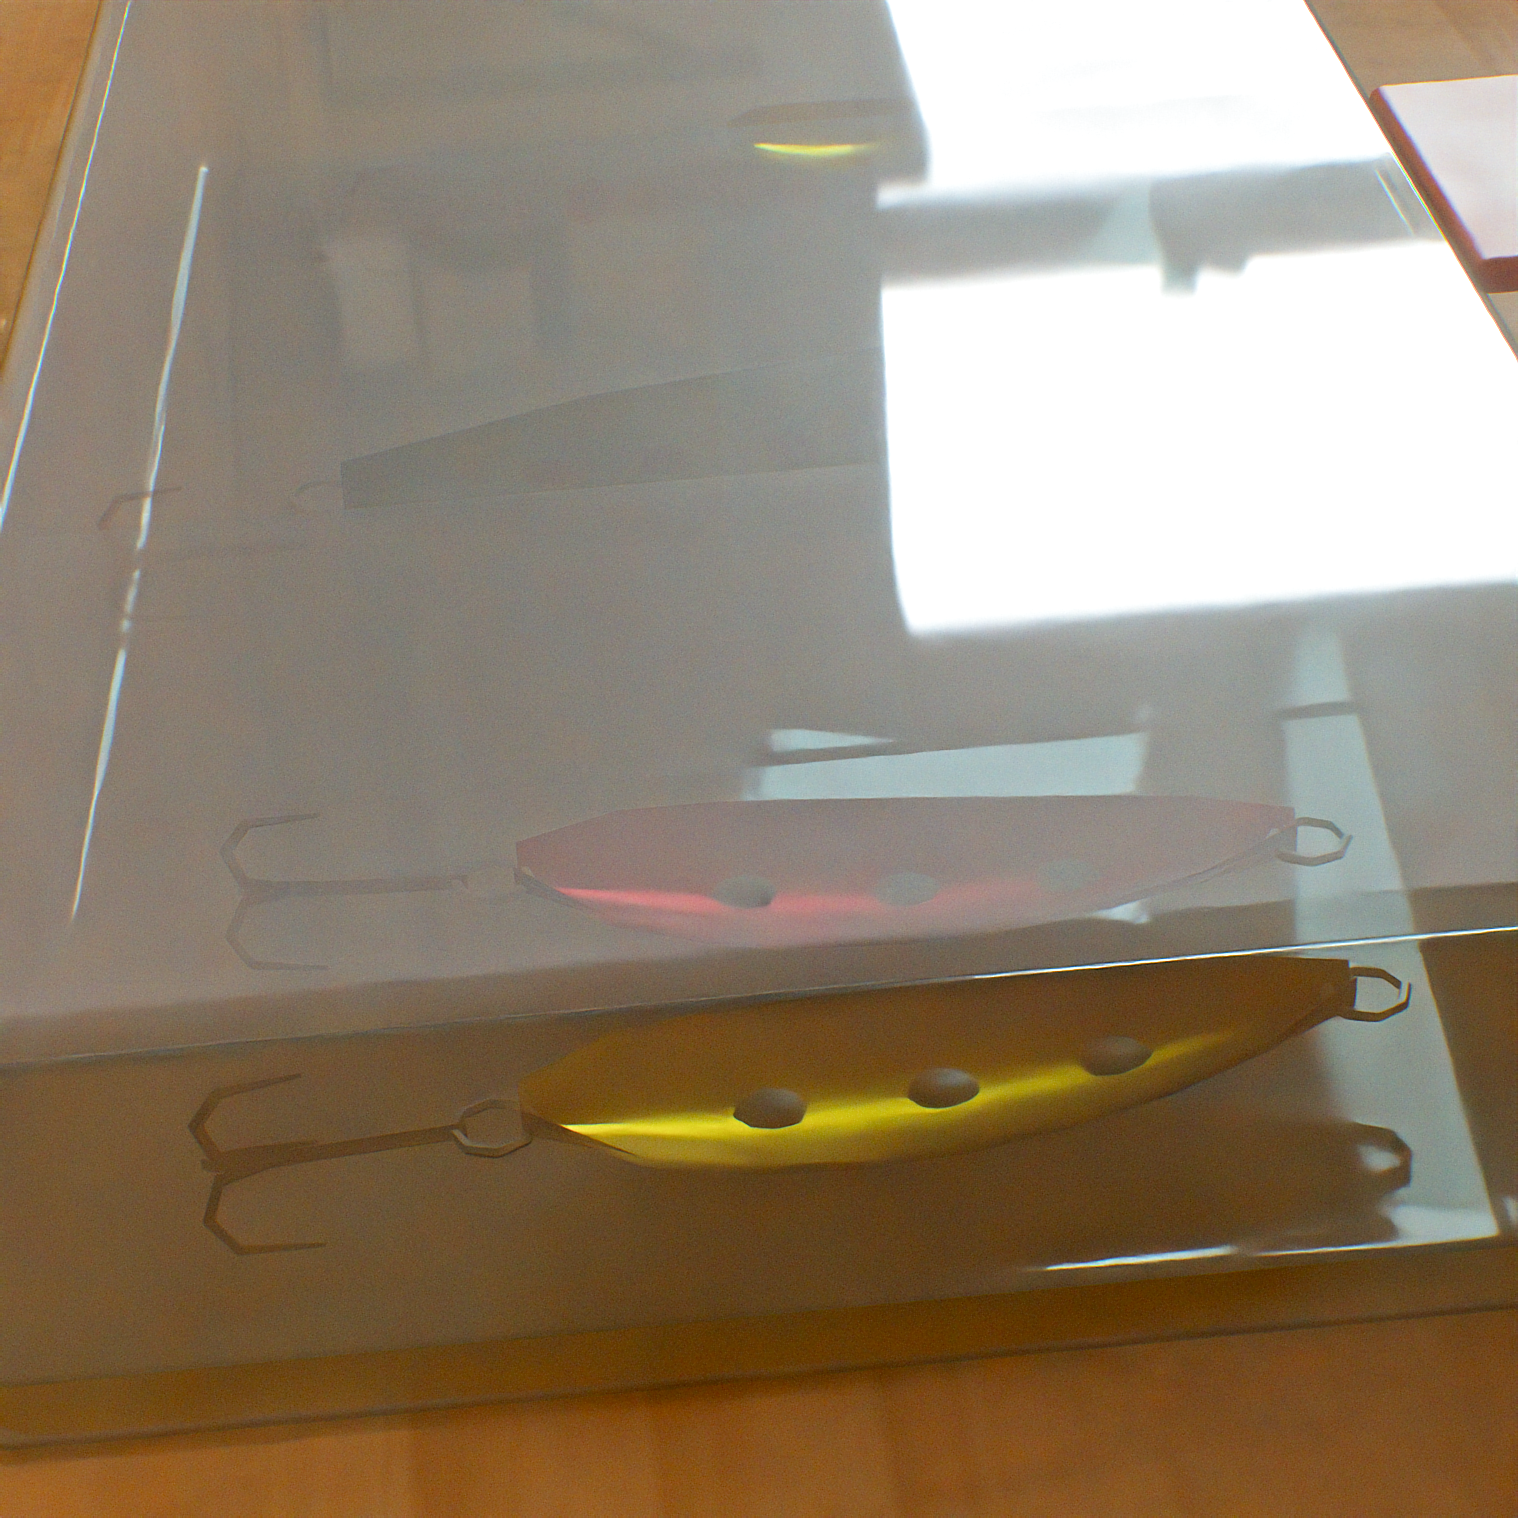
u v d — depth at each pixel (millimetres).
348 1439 237
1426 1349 238
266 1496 233
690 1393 239
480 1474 233
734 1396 238
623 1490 231
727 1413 237
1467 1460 229
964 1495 229
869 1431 235
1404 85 337
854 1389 238
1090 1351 240
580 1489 232
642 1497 231
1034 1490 229
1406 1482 227
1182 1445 231
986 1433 234
